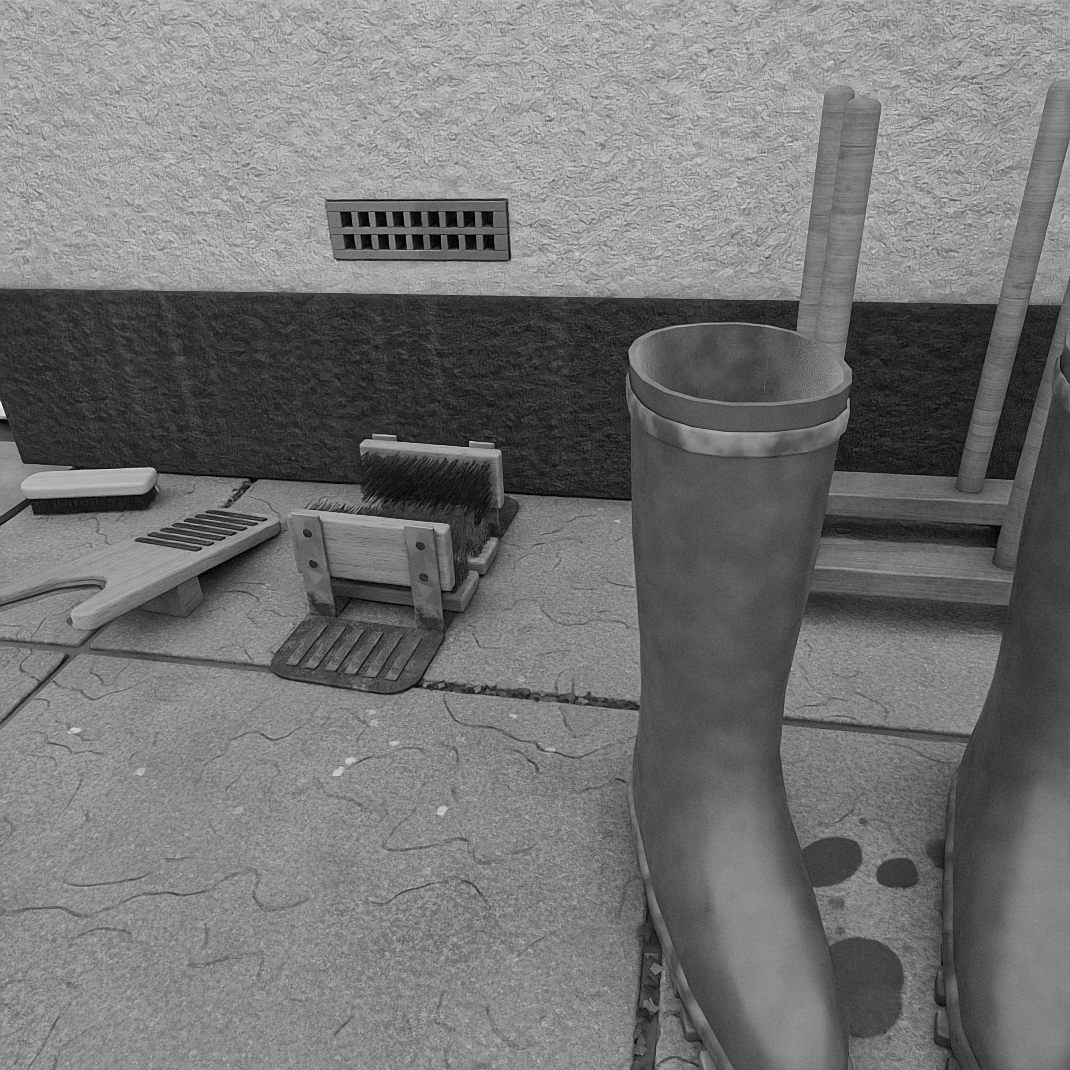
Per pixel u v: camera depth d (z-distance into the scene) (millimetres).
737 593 469
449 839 657
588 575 969
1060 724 512
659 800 562
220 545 967
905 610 891
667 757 548
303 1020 539
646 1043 525
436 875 629
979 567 818
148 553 934
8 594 821
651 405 447
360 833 665
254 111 974
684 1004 521
